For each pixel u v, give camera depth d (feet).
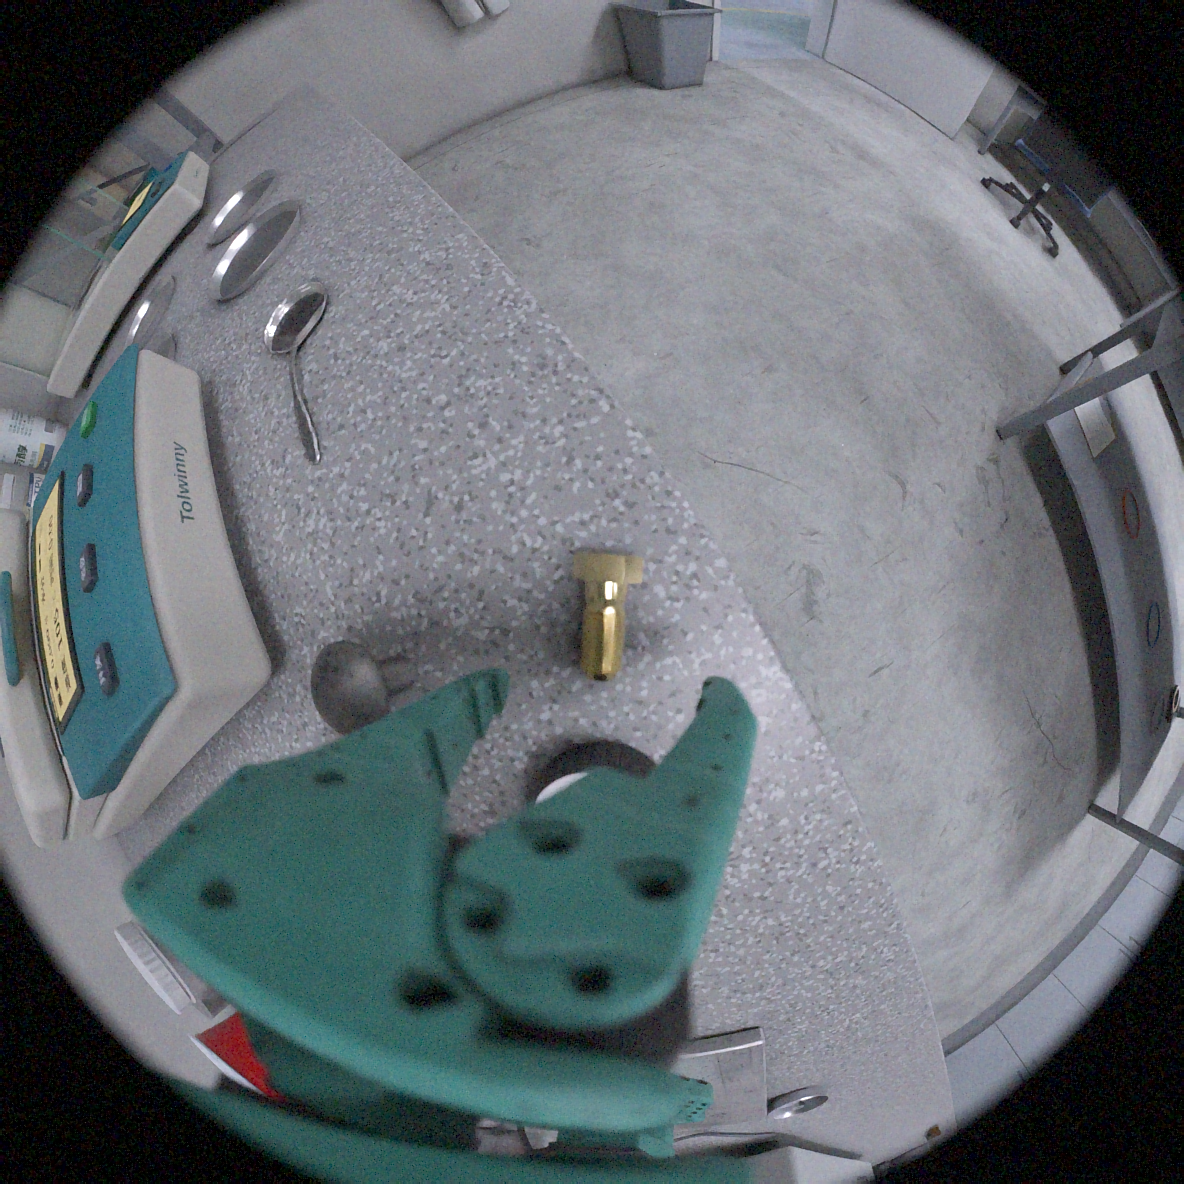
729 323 3.188
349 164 0.573
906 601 2.986
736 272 3.179
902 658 2.982
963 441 2.900
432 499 0.513
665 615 0.478
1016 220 2.431
